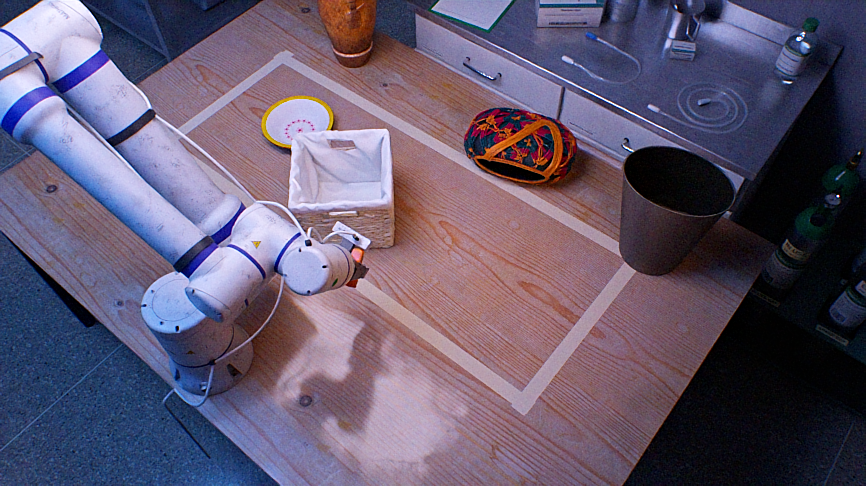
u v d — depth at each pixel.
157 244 1.362
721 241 1.957
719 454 2.384
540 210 2.024
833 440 2.408
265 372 1.746
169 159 1.505
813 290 2.384
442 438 1.647
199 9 3.329
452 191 2.066
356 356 1.768
